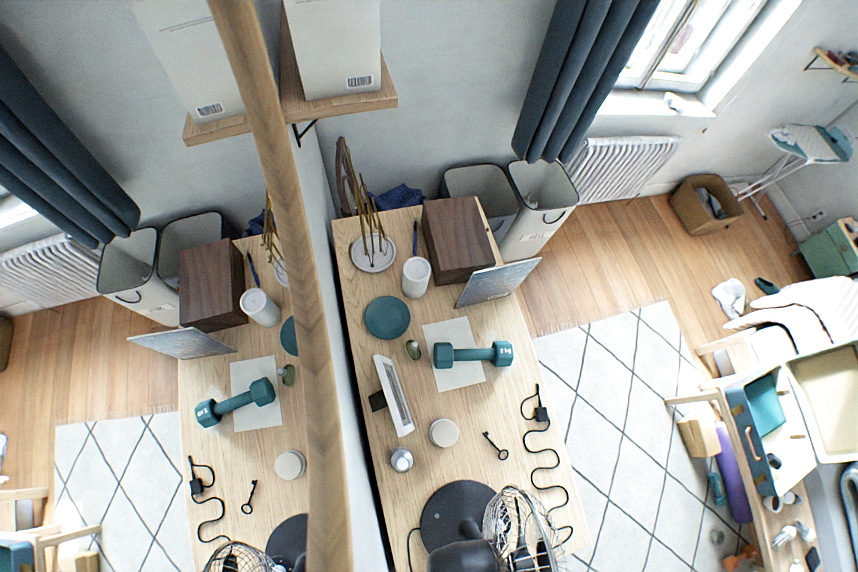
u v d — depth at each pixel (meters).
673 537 1.327
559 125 1.107
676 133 1.616
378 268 0.904
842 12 0.800
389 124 1.270
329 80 0.448
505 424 0.754
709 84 1.408
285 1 0.330
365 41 0.404
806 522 0.946
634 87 1.455
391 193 1.521
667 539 1.325
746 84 1.275
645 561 1.288
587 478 1.478
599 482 1.468
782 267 2.053
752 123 1.595
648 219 2.163
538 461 0.719
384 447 0.730
